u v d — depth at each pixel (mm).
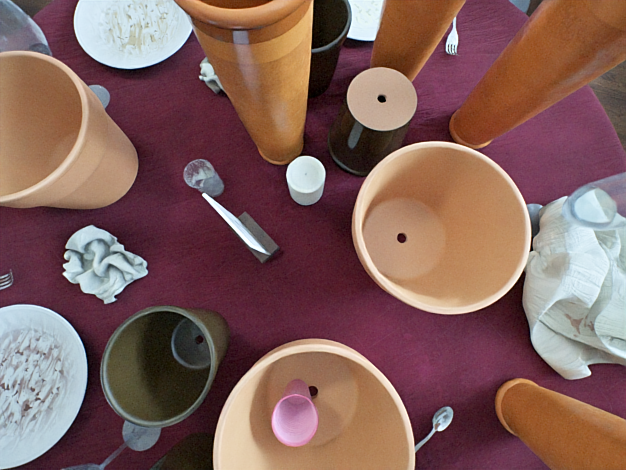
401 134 381
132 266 442
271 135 361
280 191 474
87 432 409
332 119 498
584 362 406
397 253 447
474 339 434
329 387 413
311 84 458
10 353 421
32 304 441
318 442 398
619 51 255
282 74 252
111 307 440
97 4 520
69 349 416
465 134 459
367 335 434
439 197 424
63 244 457
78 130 477
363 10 530
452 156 345
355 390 411
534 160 486
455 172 367
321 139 491
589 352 428
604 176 478
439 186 405
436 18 329
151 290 445
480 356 429
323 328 436
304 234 462
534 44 294
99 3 521
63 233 461
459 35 529
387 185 401
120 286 428
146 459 403
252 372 288
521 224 320
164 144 489
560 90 314
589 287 384
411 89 368
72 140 479
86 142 338
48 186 327
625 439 258
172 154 485
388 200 460
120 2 530
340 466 352
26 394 411
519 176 481
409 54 387
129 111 499
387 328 436
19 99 400
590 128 492
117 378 319
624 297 433
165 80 511
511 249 326
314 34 478
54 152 471
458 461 404
